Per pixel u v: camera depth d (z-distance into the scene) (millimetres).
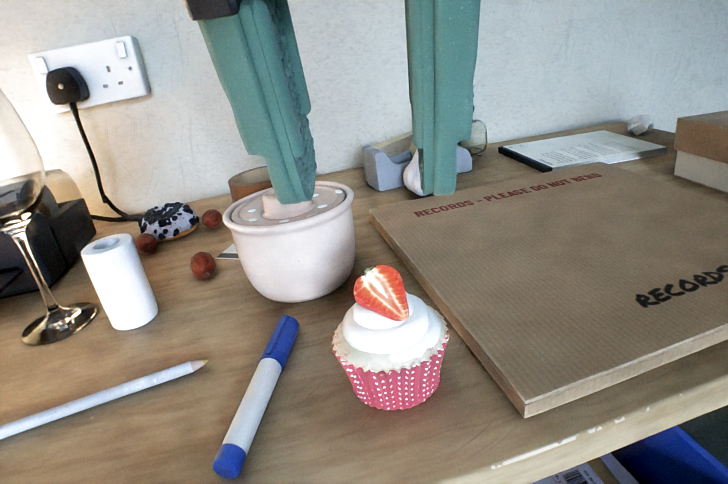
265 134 127
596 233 391
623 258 344
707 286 292
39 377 320
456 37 103
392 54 718
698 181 498
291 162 137
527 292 321
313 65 696
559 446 216
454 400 254
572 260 353
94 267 343
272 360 287
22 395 301
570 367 245
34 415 268
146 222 552
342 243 367
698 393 232
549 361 252
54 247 480
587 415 228
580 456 225
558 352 258
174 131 683
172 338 351
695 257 329
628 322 272
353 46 699
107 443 251
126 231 616
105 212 702
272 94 118
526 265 357
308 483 214
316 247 349
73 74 564
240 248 361
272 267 352
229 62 109
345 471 219
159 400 283
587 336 267
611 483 784
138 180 697
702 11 818
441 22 100
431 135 128
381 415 252
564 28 767
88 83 590
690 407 235
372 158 607
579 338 266
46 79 550
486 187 539
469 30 102
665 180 524
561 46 779
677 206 419
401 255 419
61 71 551
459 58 108
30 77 602
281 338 307
